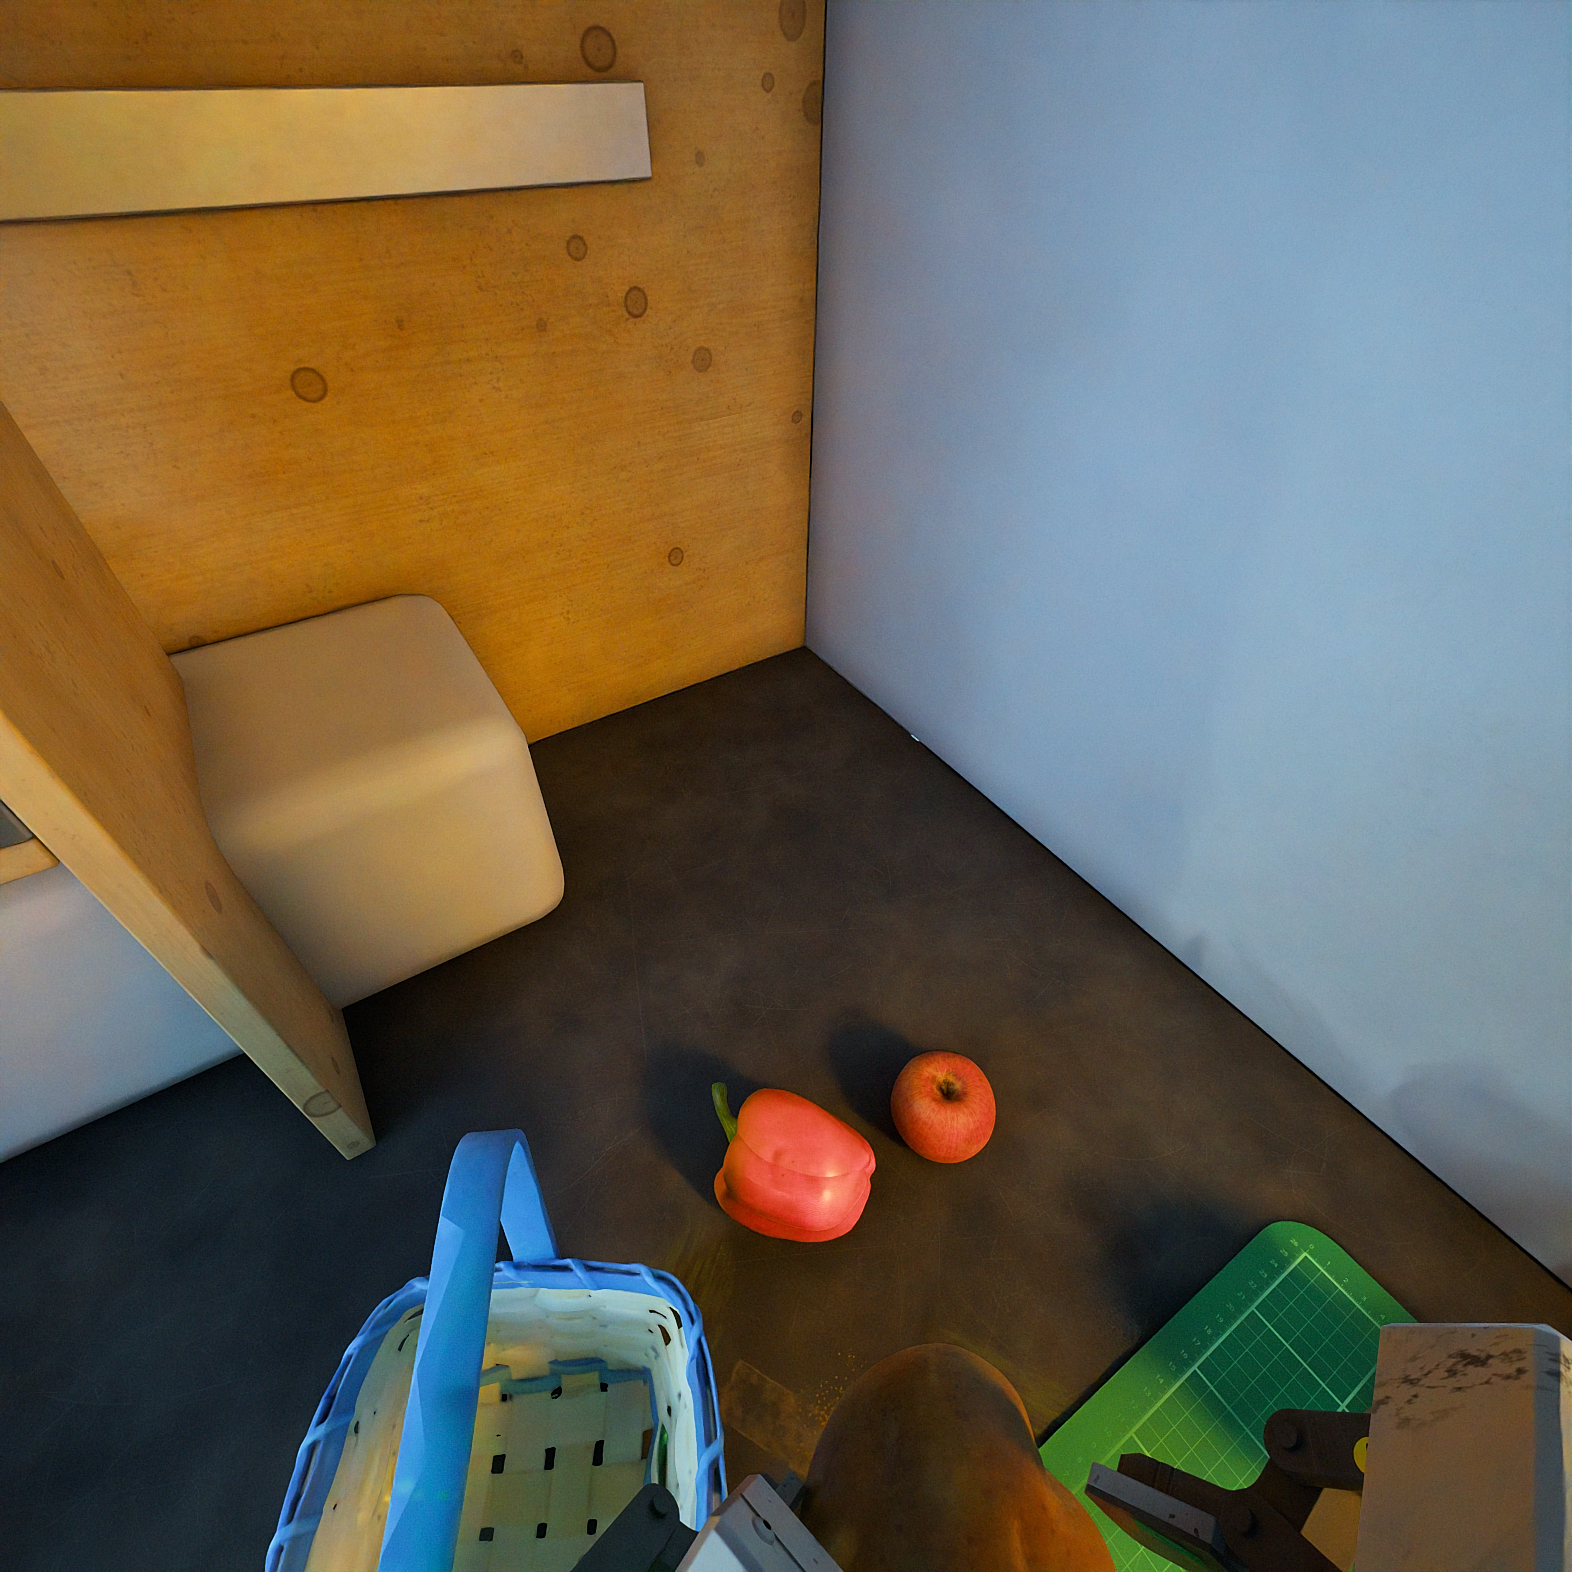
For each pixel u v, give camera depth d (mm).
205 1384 413
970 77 479
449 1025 561
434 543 622
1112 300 455
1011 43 450
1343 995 494
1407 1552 92
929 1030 558
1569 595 336
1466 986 430
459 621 671
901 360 614
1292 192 365
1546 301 310
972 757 724
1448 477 355
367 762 470
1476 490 348
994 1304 438
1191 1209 474
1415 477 365
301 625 574
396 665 538
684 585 774
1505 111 301
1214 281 406
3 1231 466
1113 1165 492
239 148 431
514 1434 394
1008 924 625
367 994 560
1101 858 630
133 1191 482
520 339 570
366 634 566
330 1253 457
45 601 341
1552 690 352
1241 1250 456
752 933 619
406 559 618
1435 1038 455
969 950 607
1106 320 462
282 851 453
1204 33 372
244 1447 395
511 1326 376
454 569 642
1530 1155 435
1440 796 406
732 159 576
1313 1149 499
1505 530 345
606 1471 384
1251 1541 164
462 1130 507
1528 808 376
